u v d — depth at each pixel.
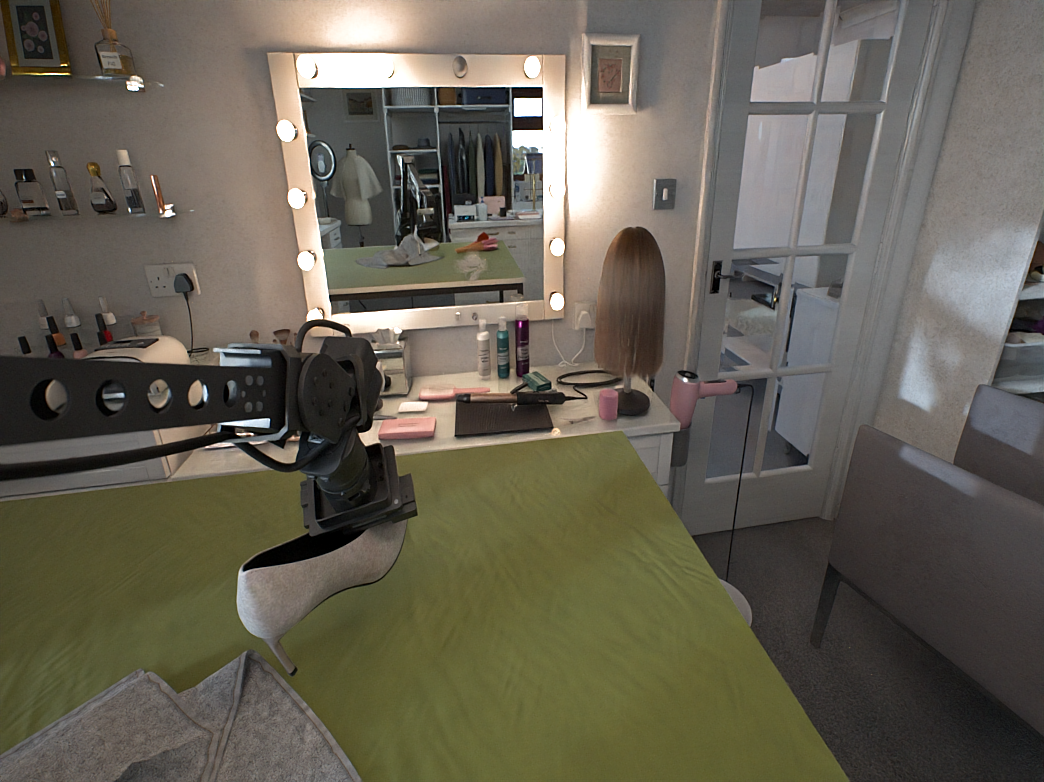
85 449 1.167
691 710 0.510
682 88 1.547
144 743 0.478
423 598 0.652
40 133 1.321
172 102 1.344
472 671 0.556
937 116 1.716
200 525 0.793
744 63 1.554
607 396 1.358
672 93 1.547
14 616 0.642
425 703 0.524
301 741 0.488
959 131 1.686
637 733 0.492
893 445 1.319
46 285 1.437
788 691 0.526
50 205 1.376
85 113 1.322
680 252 1.722
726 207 1.697
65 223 1.395
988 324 1.630
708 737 0.486
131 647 0.595
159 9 1.277
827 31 1.566
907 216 1.822
